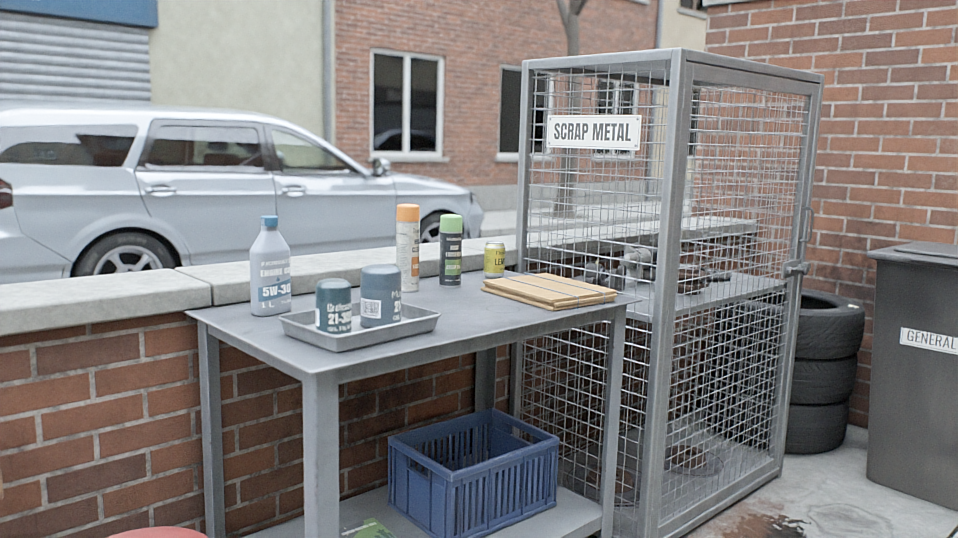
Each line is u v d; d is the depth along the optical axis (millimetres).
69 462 1648
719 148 3805
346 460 2177
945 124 3048
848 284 3396
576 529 2038
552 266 2688
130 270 4826
